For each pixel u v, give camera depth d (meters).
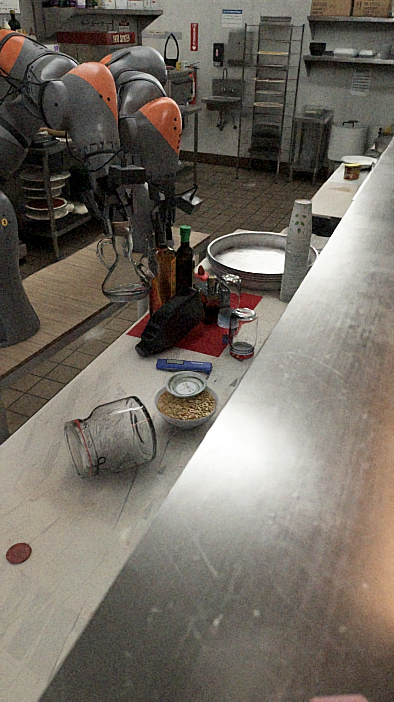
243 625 0.301
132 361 1.504
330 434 0.439
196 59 6.869
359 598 0.316
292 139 6.872
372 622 0.304
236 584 0.322
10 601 0.891
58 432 1.247
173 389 1.287
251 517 0.365
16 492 1.090
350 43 6.127
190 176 6.873
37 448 1.200
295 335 0.572
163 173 1.461
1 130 1.416
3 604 0.886
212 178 6.813
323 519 0.365
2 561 0.954
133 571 0.328
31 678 0.789
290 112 6.728
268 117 6.860
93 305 1.816
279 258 2.081
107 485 1.111
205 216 5.553
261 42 6.482
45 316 1.745
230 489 0.386
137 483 1.118
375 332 0.581
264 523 0.361
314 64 6.371
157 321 1.508
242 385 0.494
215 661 0.284
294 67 6.470
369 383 0.501
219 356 1.534
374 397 0.483
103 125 1.175
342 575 0.329
